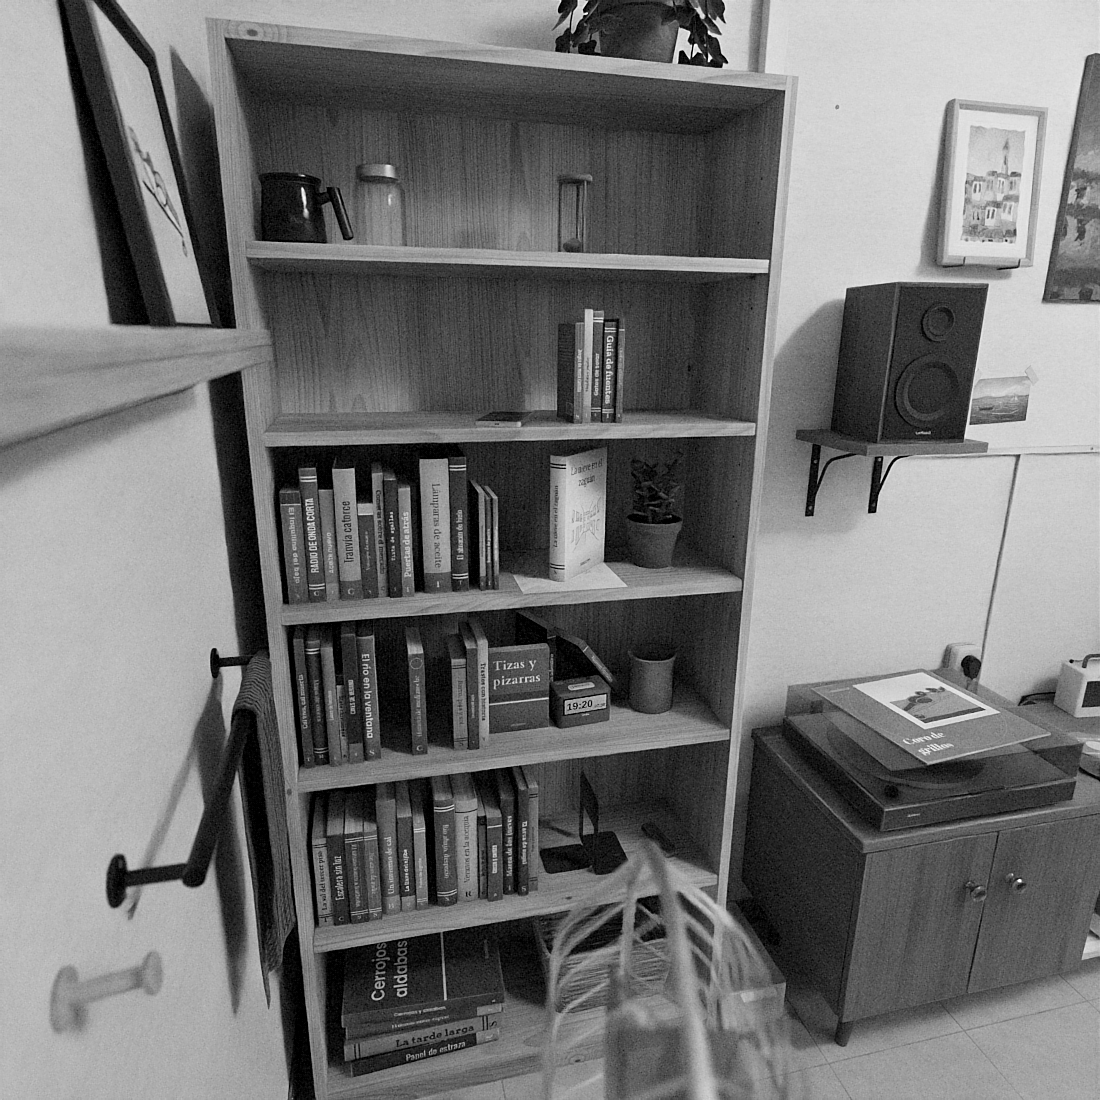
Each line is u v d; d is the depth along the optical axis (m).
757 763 1.749
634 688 1.435
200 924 0.842
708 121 1.253
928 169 1.482
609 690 1.392
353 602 1.175
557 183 1.307
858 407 1.434
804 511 1.626
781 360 1.518
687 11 1.054
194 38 1.094
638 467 1.319
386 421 1.197
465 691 1.276
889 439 1.368
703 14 1.307
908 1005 1.508
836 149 1.427
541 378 1.392
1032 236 1.530
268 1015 1.235
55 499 0.522
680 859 1.516
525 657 1.334
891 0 1.377
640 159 1.329
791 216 1.442
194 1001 0.799
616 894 1.424
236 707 0.839
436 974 1.483
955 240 1.497
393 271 1.200
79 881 0.526
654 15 1.095
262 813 1.013
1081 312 1.656
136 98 0.703
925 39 1.411
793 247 1.460
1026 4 1.439
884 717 1.508
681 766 1.623
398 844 1.331
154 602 0.739
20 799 0.448
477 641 1.266
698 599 1.488
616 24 1.053
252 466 1.057
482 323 1.341
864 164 1.448
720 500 1.369
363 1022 1.401
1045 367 1.673
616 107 1.181
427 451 1.254
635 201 1.346
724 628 1.383
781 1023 1.634
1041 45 1.468
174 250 0.740
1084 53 1.493
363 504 1.150
